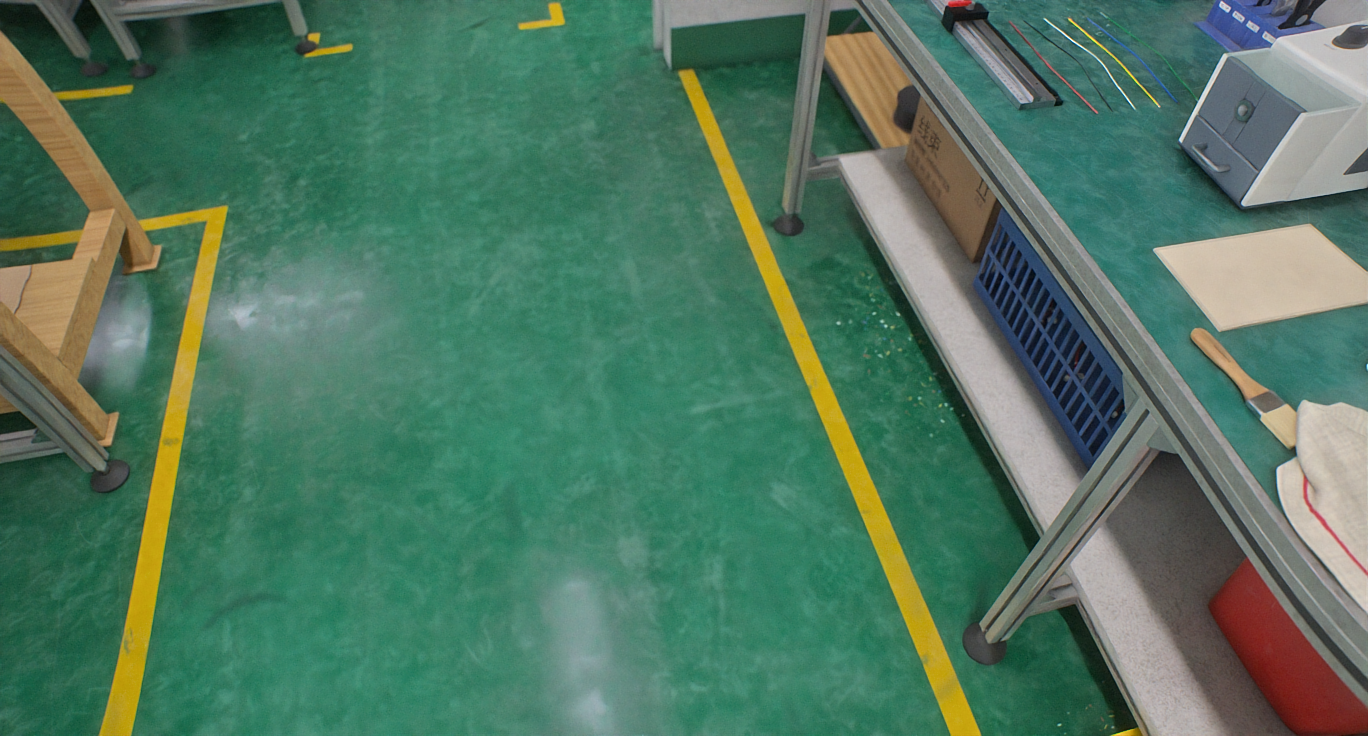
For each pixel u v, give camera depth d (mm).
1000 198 1153
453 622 1503
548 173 2346
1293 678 1136
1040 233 1074
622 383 1860
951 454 1744
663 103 2575
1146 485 1441
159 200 2270
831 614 1517
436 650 1469
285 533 1614
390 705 1406
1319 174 1029
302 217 2219
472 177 2332
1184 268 981
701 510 1653
